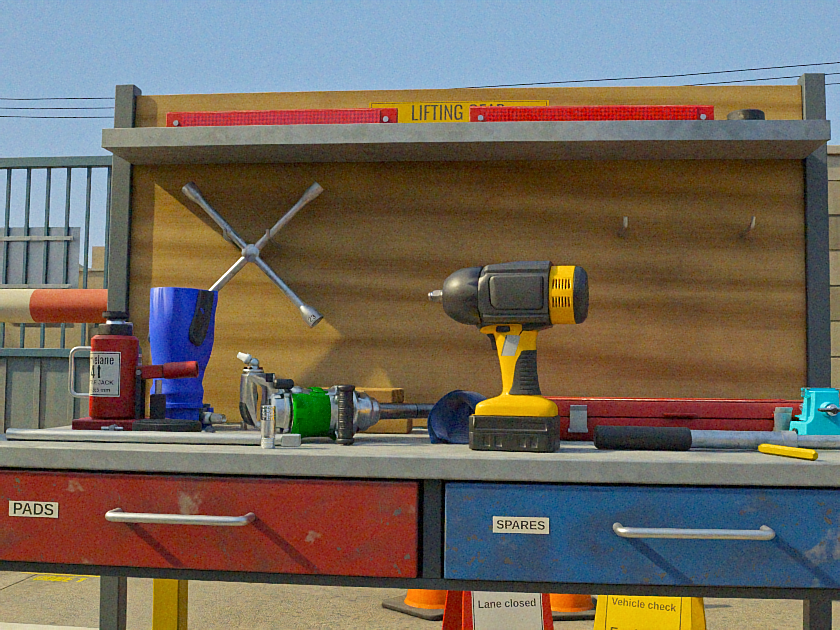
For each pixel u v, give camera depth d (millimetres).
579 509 1136
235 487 1179
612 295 1668
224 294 1737
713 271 1653
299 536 1168
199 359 1563
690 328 1651
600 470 1133
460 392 1361
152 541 1186
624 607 2564
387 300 1707
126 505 1192
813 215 1632
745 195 1656
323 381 1709
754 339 1639
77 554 1194
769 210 1650
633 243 1670
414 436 1480
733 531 1078
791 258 1641
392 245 1712
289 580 1186
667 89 1681
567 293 1208
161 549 1184
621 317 1664
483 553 1144
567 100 1697
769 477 1113
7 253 5287
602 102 1691
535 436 1210
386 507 1159
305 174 1736
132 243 1761
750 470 1115
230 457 1178
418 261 1706
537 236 1687
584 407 1407
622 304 1665
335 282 1718
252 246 1684
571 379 1666
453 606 2930
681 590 1138
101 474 1198
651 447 1256
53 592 3576
